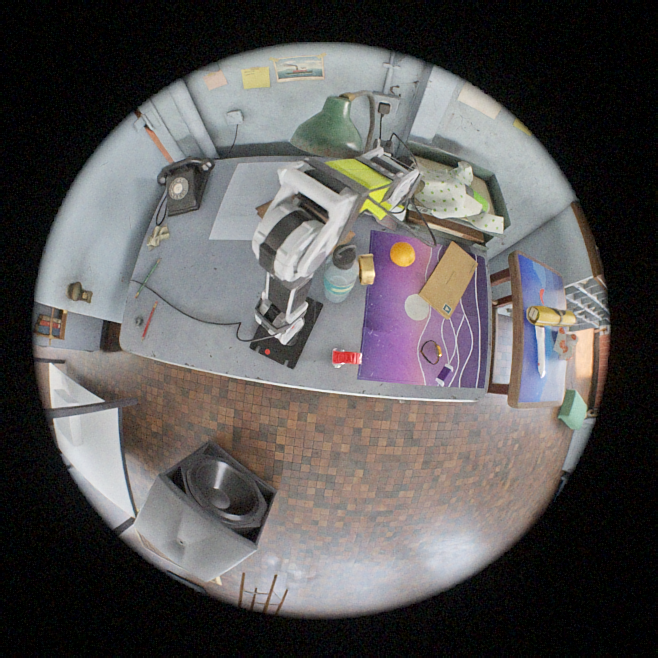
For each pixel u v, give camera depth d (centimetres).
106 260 53.8
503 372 126.5
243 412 124.8
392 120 51.6
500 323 130.8
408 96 39.6
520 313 48.9
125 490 93.1
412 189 31.7
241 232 59.5
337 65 32.1
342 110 25.7
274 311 39.4
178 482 78.8
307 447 122.2
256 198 61.0
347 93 24.6
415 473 119.2
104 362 127.9
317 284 57.5
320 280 57.6
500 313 123.5
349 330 56.0
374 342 55.5
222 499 89.9
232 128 59.0
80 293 40.7
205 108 46.2
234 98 44.4
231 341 55.8
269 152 73.7
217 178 62.6
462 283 56.0
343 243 57.4
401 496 117.2
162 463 119.2
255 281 57.7
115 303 62.5
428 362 53.6
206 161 52.8
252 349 54.6
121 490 92.8
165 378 127.0
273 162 63.0
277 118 55.8
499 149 45.5
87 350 111.6
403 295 57.0
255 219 60.0
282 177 19.4
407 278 57.6
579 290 57.1
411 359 55.0
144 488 115.4
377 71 32.3
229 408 125.0
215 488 96.2
